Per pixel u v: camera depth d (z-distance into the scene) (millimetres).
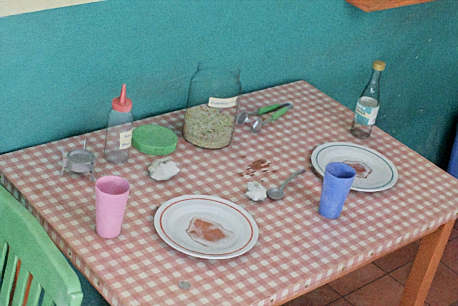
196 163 2087
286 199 2018
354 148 2252
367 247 1904
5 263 2184
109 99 2145
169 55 2208
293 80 2619
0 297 1749
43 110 2017
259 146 2210
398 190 2139
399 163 2259
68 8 1914
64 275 1544
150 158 2071
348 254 1870
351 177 1958
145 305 1617
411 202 2100
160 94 2260
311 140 2284
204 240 1820
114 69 2104
